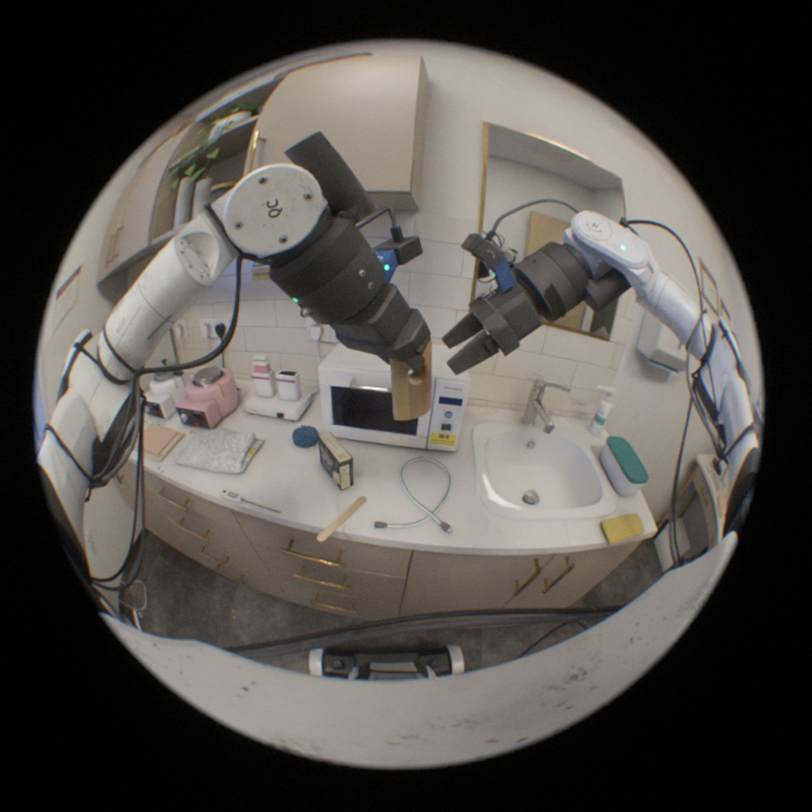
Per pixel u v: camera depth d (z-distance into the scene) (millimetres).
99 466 129
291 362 988
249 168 365
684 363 637
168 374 778
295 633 916
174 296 159
